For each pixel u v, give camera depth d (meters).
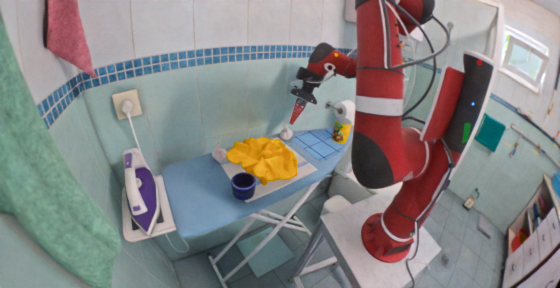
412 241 0.386
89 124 0.469
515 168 0.601
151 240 0.801
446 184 0.287
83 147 0.393
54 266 0.125
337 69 0.667
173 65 0.575
